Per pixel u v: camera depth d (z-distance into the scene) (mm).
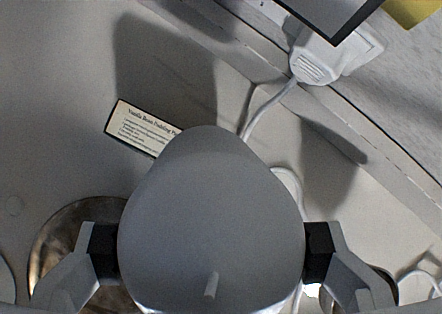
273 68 352
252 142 435
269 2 266
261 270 128
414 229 443
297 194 436
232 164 130
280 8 264
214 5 346
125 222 131
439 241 445
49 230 412
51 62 426
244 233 126
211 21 346
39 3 426
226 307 129
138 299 135
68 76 426
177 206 126
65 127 425
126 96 429
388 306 112
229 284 124
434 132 279
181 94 433
